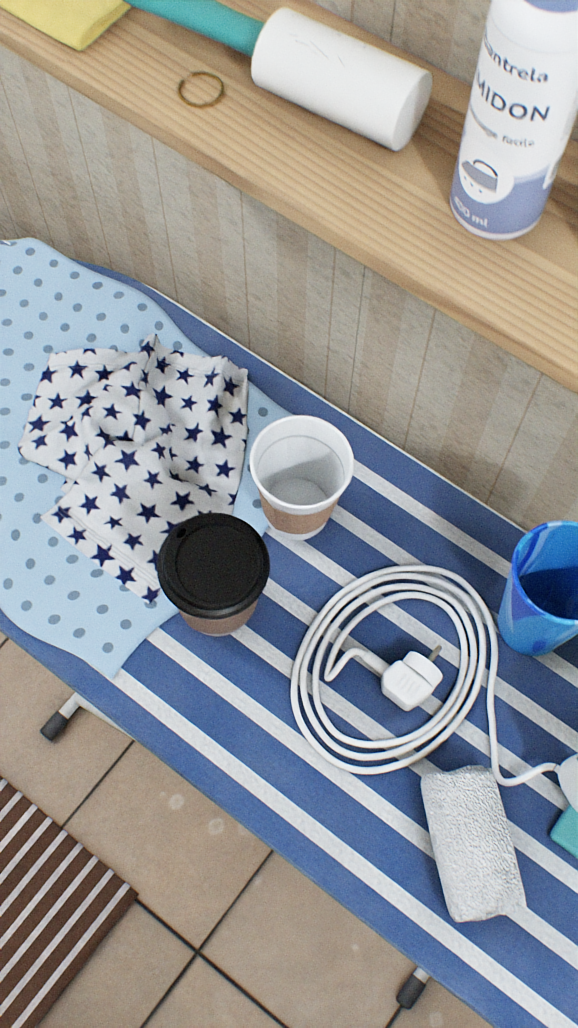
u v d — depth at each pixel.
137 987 1.632
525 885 0.863
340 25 0.691
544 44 0.488
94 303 1.104
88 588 0.972
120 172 1.060
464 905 0.813
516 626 0.886
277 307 1.065
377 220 0.624
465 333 0.888
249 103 0.663
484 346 0.885
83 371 1.060
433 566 0.975
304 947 1.655
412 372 0.993
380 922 0.852
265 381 1.065
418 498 1.010
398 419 1.083
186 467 1.021
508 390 0.912
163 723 0.921
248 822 0.886
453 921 0.852
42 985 1.624
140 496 0.987
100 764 1.775
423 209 0.627
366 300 0.948
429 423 1.047
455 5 0.633
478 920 0.853
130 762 1.776
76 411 1.045
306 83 0.626
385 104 0.609
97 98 0.680
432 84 0.669
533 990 0.831
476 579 0.975
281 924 1.669
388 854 0.874
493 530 0.996
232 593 0.843
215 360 1.058
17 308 1.102
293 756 0.908
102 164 1.071
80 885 1.685
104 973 1.640
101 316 1.097
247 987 1.631
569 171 0.639
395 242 0.617
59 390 1.057
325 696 0.930
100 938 1.652
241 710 0.925
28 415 1.049
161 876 1.700
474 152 0.569
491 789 0.854
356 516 1.002
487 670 0.939
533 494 1.022
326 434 0.926
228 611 0.842
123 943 1.658
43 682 1.834
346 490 1.014
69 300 1.106
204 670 0.940
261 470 0.948
